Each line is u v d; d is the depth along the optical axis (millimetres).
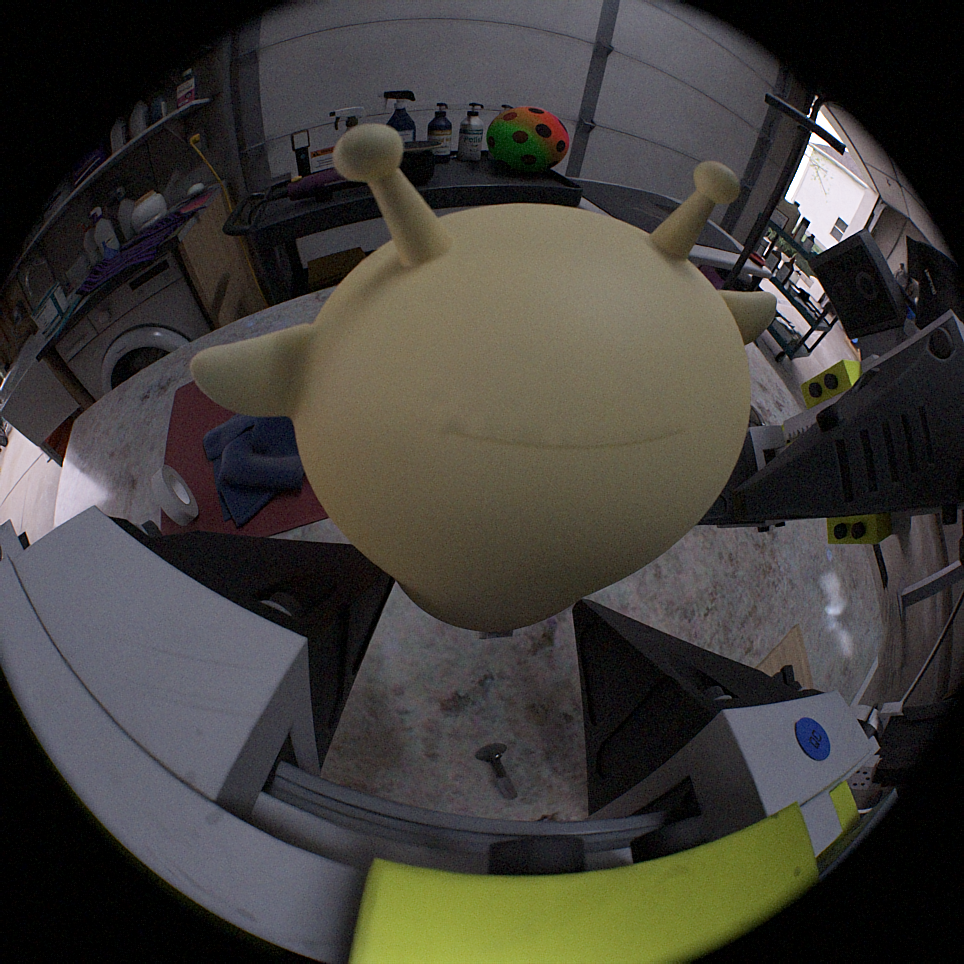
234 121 448
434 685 289
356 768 243
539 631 318
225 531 323
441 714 277
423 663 297
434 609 56
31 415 408
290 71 361
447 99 719
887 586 1130
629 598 338
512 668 302
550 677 300
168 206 610
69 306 362
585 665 79
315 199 544
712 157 1041
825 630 322
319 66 396
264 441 344
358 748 253
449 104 744
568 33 405
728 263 806
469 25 365
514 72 628
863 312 69
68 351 427
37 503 847
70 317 339
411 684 287
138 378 410
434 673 294
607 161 1117
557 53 527
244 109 423
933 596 1081
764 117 603
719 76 437
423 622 314
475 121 600
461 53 509
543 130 527
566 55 535
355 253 906
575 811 235
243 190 725
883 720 90
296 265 878
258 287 1086
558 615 326
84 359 514
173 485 303
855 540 70
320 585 52
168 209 604
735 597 343
